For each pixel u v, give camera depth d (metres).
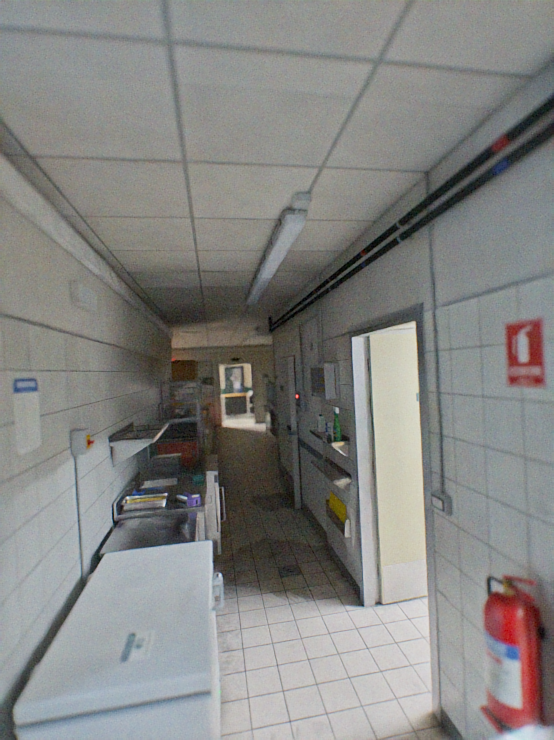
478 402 1.556
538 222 1.232
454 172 1.631
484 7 0.967
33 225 1.712
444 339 1.762
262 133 1.450
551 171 1.174
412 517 2.997
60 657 1.360
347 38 1.043
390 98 1.291
